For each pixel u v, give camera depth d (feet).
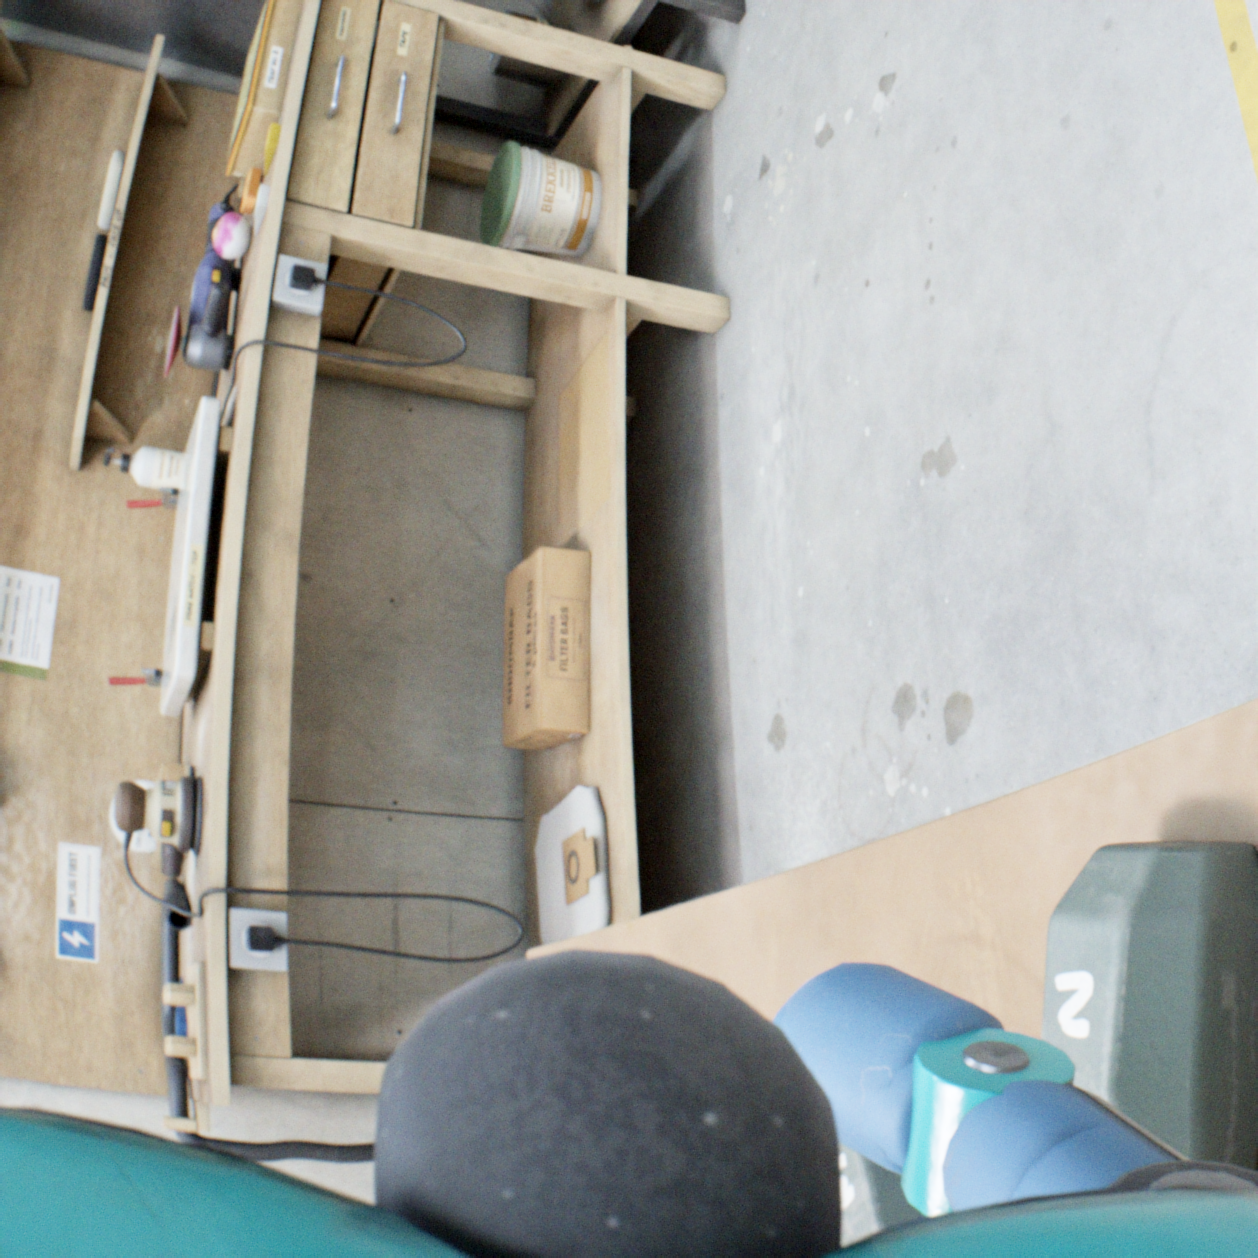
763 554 8.149
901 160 7.765
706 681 8.447
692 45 10.806
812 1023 0.400
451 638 8.844
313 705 8.088
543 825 7.929
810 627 7.548
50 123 8.571
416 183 8.230
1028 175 6.755
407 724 8.395
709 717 8.326
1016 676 6.049
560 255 9.904
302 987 7.199
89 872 6.713
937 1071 0.365
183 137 9.169
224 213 8.382
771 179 9.086
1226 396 5.390
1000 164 6.968
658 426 9.806
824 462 7.776
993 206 6.941
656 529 9.496
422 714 8.486
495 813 8.453
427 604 8.855
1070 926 1.265
